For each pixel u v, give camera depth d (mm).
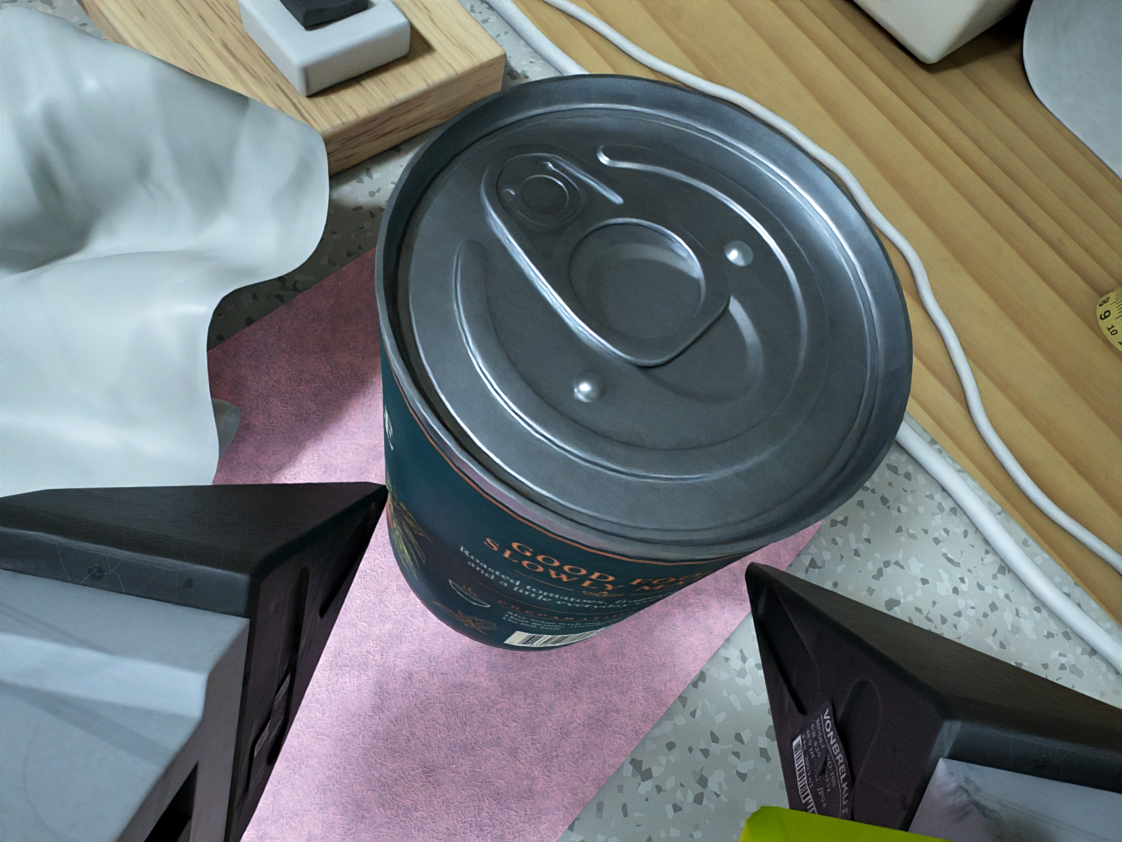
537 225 93
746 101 399
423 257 88
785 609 106
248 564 65
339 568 100
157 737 55
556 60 243
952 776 64
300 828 146
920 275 372
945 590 198
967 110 440
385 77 208
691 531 81
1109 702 194
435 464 85
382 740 155
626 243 95
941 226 397
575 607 109
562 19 404
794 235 101
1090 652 199
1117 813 64
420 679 161
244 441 175
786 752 96
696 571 87
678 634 176
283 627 75
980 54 465
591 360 87
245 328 186
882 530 201
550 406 83
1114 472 353
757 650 181
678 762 168
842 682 86
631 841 159
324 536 84
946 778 65
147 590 64
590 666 169
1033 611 201
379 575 168
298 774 150
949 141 426
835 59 436
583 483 81
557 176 97
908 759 71
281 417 179
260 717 73
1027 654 195
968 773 65
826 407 91
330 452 177
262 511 84
